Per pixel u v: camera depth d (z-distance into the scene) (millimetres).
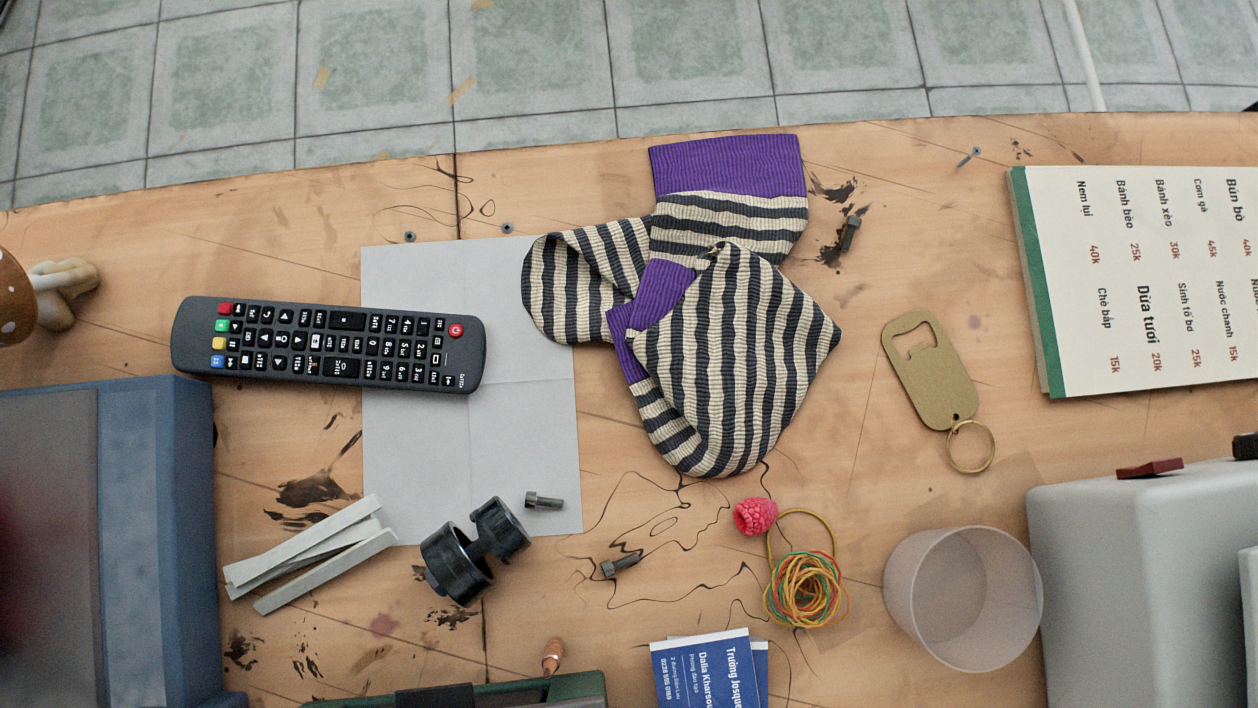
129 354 412
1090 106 1297
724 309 390
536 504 393
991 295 424
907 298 423
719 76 1293
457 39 1300
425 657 386
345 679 384
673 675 368
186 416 369
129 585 340
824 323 401
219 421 406
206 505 380
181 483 357
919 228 430
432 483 401
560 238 406
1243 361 410
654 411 399
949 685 386
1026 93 1298
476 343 401
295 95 1280
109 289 418
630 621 391
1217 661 279
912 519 401
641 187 432
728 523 400
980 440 409
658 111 1280
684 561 396
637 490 402
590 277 418
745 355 389
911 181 435
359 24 1305
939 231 430
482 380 411
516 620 390
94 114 1273
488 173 433
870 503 403
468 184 431
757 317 395
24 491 346
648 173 434
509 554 365
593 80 1289
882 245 428
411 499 400
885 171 436
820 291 423
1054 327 412
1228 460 364
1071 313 413
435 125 1272
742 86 1291
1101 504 320
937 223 431
